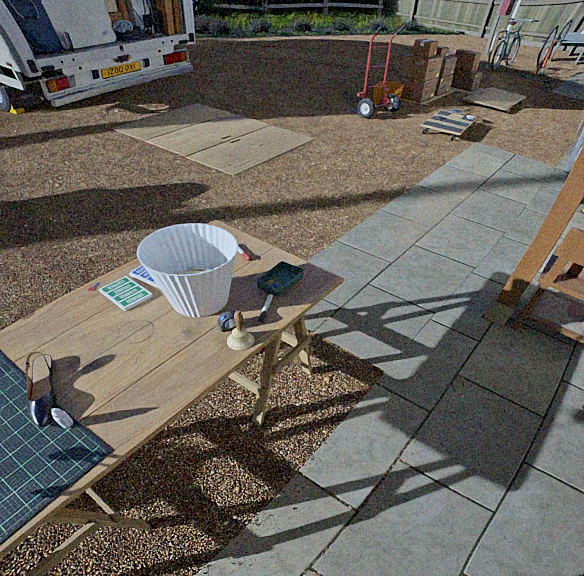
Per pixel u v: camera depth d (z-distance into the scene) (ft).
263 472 5.456
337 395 6.417
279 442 5.793
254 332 4.210
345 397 6.396
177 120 15.076
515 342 7.378
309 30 32.243
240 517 4.983
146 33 16.193
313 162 12.848
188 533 4.779
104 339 4.066
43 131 14.397
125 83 15.038
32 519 2.713
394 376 6.710
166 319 4.305
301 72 21.354
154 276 3.812
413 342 7.289
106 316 4.305
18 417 3.329
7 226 9.636
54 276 8.278
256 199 10.961
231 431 5.881
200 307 4.185
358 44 29.041
